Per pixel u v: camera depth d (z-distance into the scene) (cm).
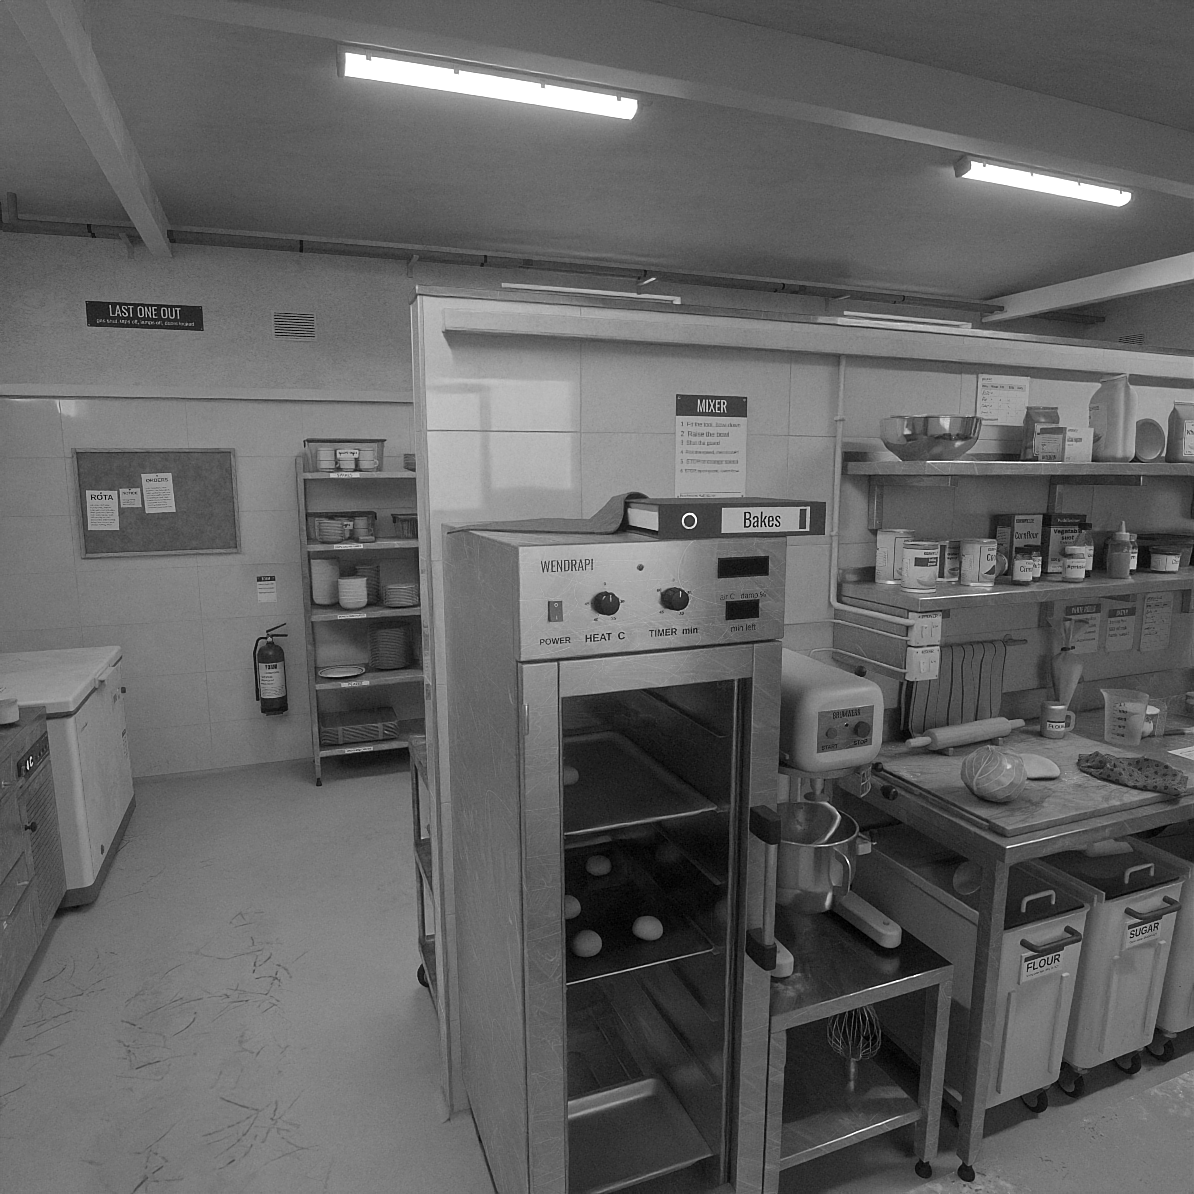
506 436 195.6
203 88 324.4
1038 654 270.3
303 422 463.7
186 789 447.6
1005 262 557.1
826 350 218.8
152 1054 240.5
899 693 250.9
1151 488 279.1
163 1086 227.7
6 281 403.5
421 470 193.3
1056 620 258.4
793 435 224.1
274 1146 207.4
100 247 416.1
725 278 522.2
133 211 351.6
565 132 375.6
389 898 332.8
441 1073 225.7
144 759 458.6
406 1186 195.8
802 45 318.1
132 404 431.6
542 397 197.4
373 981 277.6
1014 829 182.9
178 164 374.0
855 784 228.8
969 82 348.8
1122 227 512.9
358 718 480.3
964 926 201.3
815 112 330.0
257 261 443.6
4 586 422.0
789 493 226.3
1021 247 534.4
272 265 446.6
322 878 349.2
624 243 491.3
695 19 301.1
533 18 280.3
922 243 519.3
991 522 254.5
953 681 248.4
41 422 417.6
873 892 234.0
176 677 458.6
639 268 522.7
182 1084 228.6
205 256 434.2
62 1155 202.8
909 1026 223.7
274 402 456.9
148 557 444.9
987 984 186.6
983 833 185.0
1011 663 266.4
